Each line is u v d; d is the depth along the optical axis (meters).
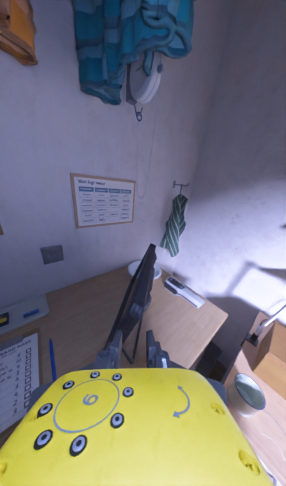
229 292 0.998
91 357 0.430
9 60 0.359
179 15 0.205
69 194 0.559
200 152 0.975
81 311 0.575
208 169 0.955
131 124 0.611
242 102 0.752
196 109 0.812
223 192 0.908
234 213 0.881
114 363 0.117
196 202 1.069
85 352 0.441
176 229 0.954
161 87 0.634
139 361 0.433
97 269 0.787
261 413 0.456
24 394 0.341
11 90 0.378
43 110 0.429
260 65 0.676
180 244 1.267
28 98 0.401
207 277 1.114
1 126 0.389
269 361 0.503
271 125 0.684
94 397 0.065
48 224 0.551
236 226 0.885
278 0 0.599
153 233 0.982
